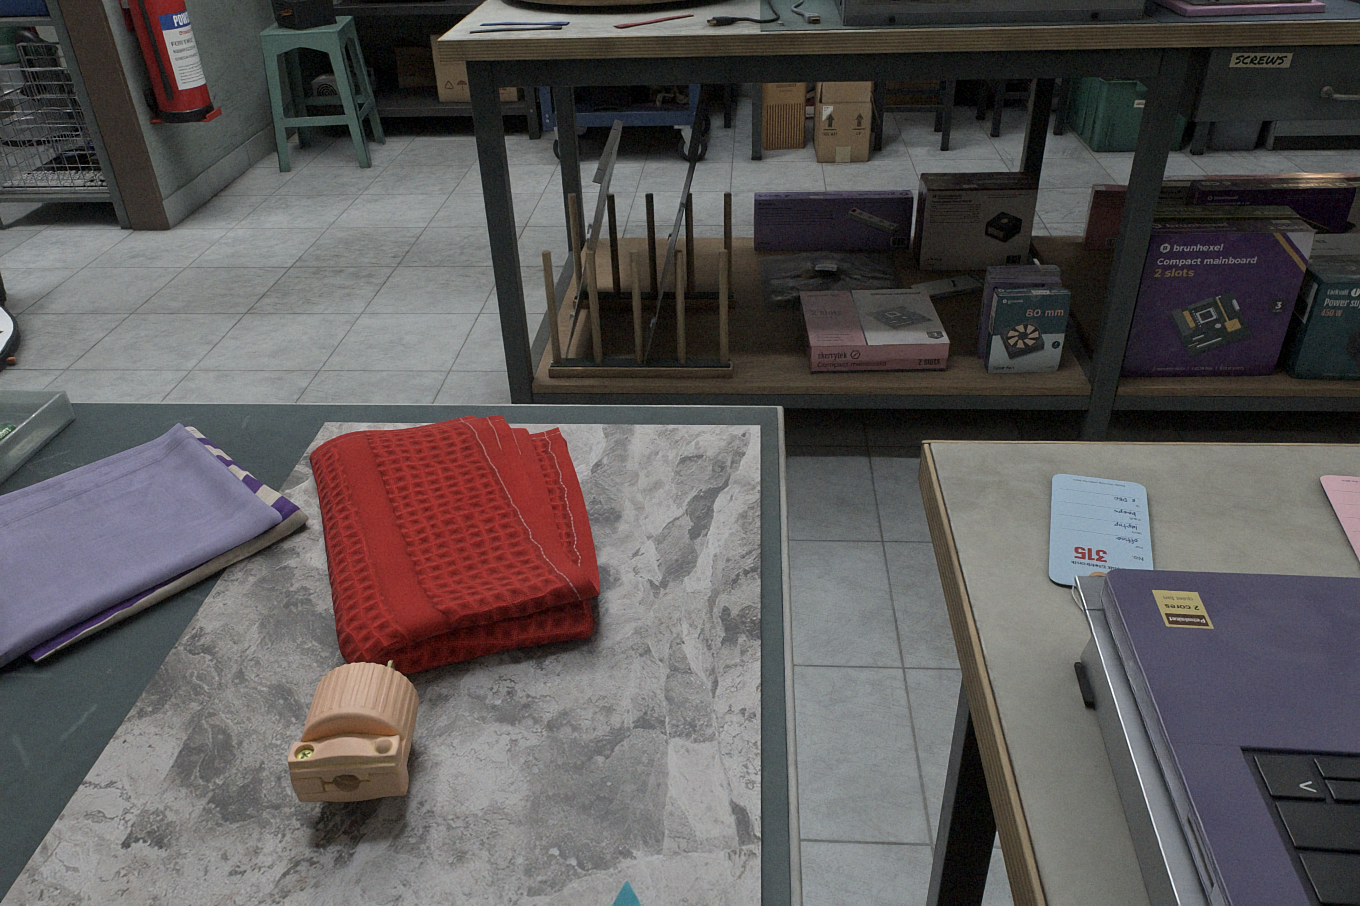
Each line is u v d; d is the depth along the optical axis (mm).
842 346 1883
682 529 517
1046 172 3357
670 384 1903
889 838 1274
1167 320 1805
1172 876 322
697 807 376
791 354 1987
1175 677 370
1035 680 453
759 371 1934
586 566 474
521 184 3426
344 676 384
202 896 352
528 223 3117
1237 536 532
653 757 396
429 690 430
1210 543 528
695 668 436
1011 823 400
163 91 2993
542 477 532
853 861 1248
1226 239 1724
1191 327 1810
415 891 351
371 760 363
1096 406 1861
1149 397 1849
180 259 2962
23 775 401
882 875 1231
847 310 2005
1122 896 365
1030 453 603
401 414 625
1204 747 343
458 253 2932
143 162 3054
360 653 424
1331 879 301
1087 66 1559
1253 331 1811
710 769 391
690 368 1911
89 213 3321
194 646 457
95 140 3044
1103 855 379
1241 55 1525
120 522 524
